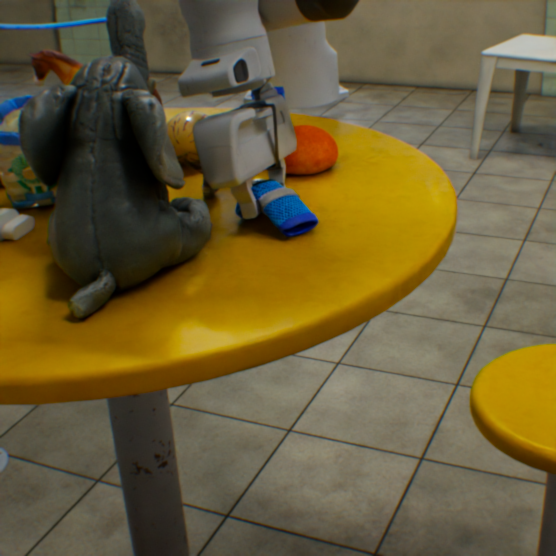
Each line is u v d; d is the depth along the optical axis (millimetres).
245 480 1776
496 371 1275
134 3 936
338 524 1643
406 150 1266
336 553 1573
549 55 3276
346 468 1796
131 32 928
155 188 887
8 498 1751
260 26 965
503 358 1305
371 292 861
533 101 4351
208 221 940
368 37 4711
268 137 1017
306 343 815
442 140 3811
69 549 1610
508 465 1775
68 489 1772
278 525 1649
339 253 948
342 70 4850
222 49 944
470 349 2202
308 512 1678
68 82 1302
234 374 2149
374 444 1865
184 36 5161
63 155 873
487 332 2275
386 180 1153
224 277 907
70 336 807
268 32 1480
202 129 930
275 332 798
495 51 3373
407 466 1791
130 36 928
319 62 1498
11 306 869
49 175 864
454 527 1618
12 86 5228
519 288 2494
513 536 1585
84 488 1773
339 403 2013
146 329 813
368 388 2064
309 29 1466
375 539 1601
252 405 2022
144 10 5197
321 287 876
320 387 2078
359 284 878
